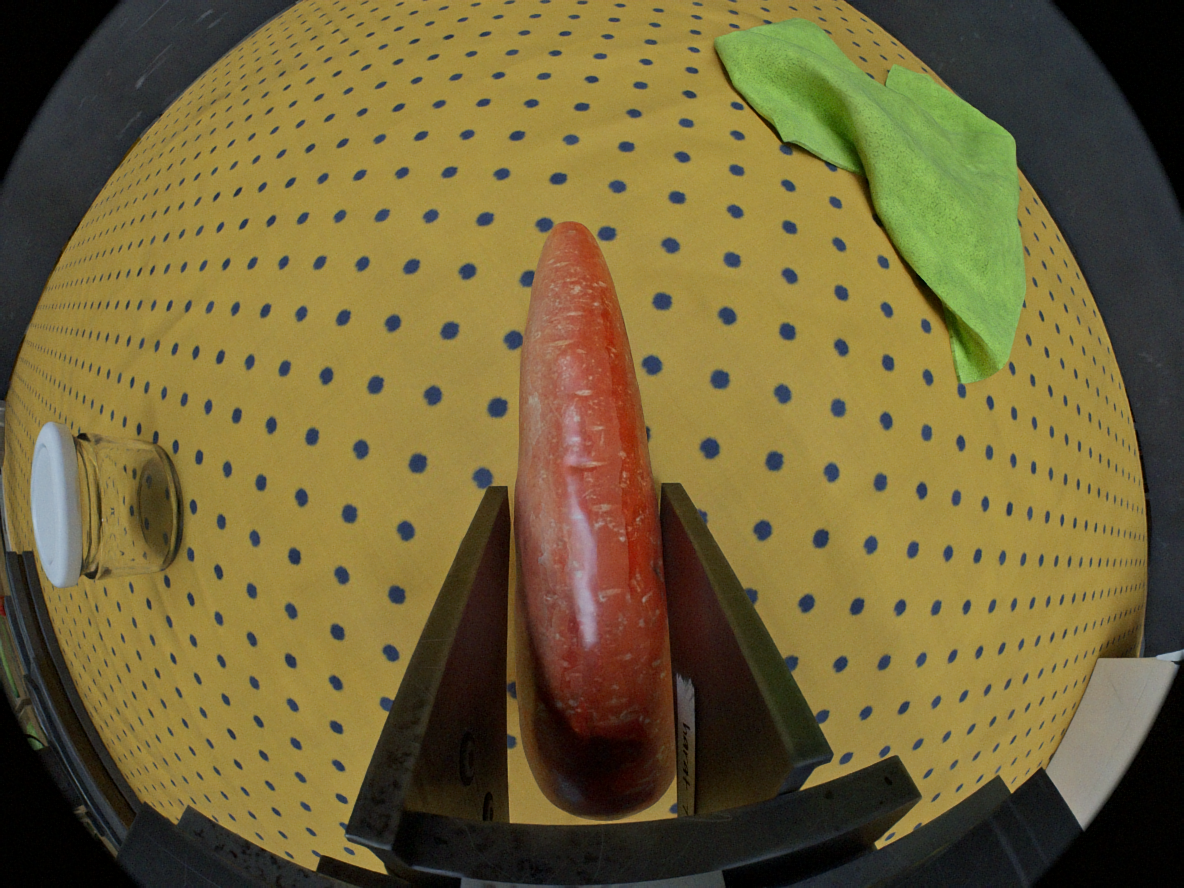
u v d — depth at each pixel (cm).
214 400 12.5
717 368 12.3
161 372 12.8
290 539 11.9
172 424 12.5
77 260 14.6
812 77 11.1
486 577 7.0
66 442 6.2
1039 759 9.2
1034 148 11.7
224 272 13.2
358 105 14.0
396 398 12.3
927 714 10.6
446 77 14.0
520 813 10.7
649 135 13.3
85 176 12.5
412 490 12.0
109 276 13.8
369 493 12.0
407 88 14.0
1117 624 9.8
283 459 12.2
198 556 11.8
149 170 14.9
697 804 5.3
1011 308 11.3
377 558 11.8
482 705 5.8
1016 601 10.9
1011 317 11.0
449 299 12.6
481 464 12.1
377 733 11.1
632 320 12.5
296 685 11.3
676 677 7.7
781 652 11.2
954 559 11.3
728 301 12.5
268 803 10.4
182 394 12.6
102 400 12.8
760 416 12.1
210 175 14.1
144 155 15.4
